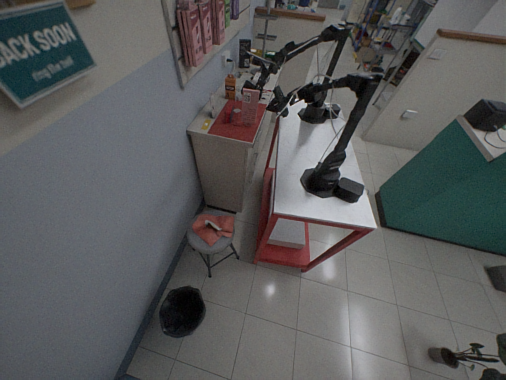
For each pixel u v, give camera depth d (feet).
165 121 2.859
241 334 4.117
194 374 3.706
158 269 3.923
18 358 1.650
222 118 3.791
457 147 4.071
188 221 4.943
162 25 2.304
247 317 4.307
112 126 1.979
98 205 2.060
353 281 4.884
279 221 4.868
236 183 4.517
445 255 5.429
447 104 6.612
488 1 5.202
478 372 3.929
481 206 4.175
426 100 6.679
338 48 3.032
